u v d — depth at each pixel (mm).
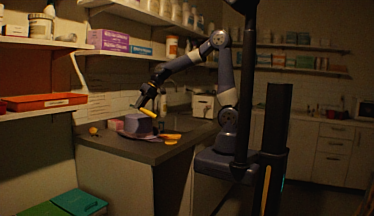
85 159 1268
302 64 2843
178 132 1554
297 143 2631
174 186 1573
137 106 1149
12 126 940
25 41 759
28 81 997
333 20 2755
